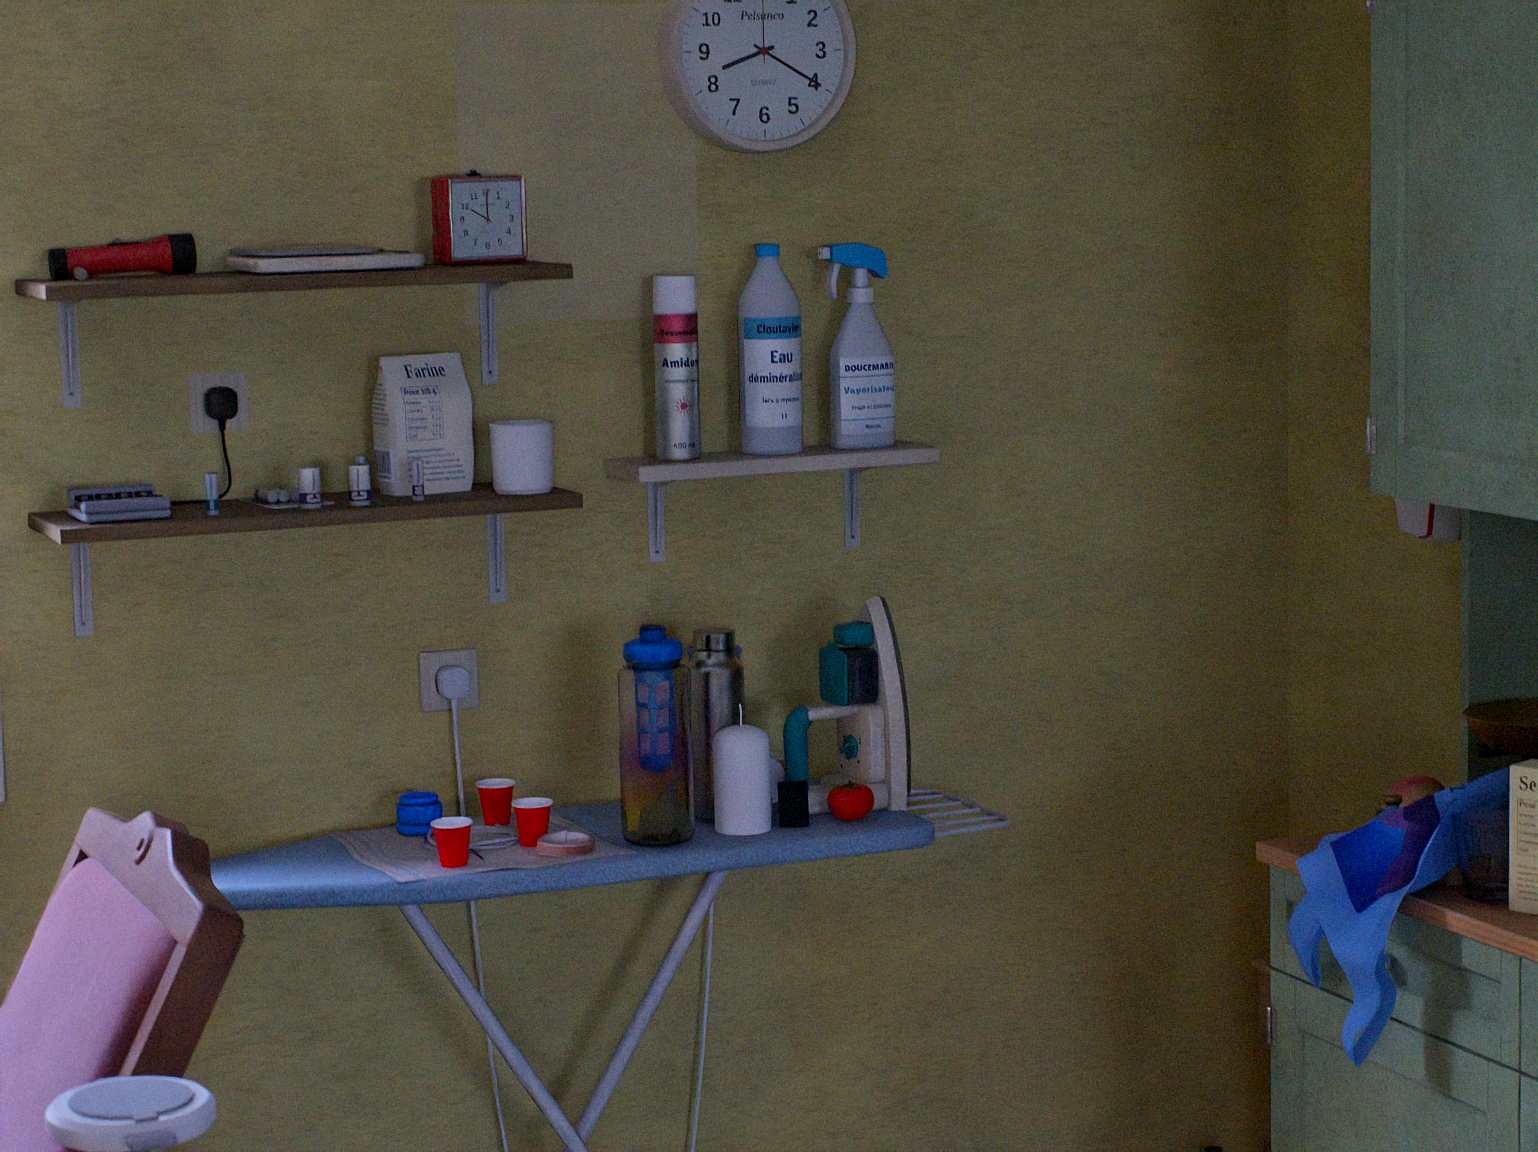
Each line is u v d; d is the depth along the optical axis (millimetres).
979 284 4438
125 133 3967
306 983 4181
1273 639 4686
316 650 4135
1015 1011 4591
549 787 4279
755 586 4361
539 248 4188
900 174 4374
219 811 4110
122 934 3255
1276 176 4599
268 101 4030
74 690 4021
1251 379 4622
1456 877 3686
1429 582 4360
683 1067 4401
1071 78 4456
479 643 4219
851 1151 4515
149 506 3854
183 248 3937
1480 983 3564
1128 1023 4666
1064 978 4616
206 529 3858
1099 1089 4659
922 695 4477
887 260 4381
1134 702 4608
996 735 4529
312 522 3907
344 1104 4220
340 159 4074
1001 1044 4589
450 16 4108
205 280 3834
